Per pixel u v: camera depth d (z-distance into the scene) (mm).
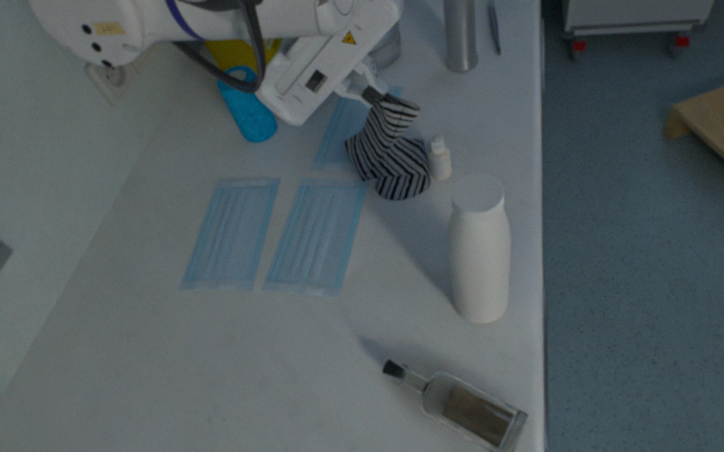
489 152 685
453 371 523
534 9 848
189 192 745
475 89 761
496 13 860
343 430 509
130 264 685
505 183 650
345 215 666
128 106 786
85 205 713
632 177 1673
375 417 510
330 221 662
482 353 528
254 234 675
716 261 1456
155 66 842
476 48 816
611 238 1559
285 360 564
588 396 1310
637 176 1672
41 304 651
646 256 1504
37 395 595
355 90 612
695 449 1200
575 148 1786
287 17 387
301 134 773
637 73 1942
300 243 650
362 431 505
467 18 724
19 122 612
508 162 669
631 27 1875
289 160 745
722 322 1356
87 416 568
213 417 541
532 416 485
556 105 1922
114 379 589
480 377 514
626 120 1818
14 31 602
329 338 569
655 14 1799
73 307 660
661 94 1859
